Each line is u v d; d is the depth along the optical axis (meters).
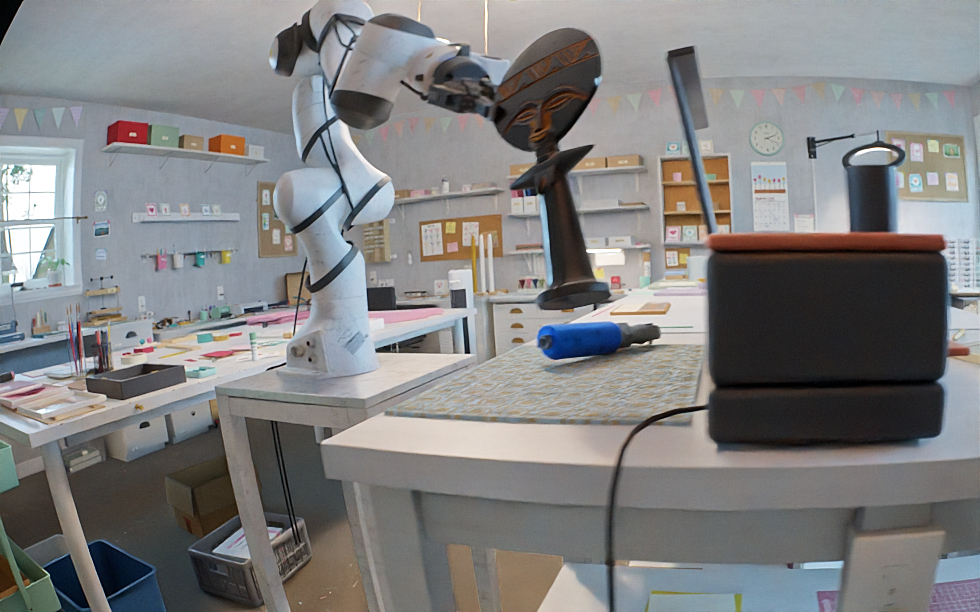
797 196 4.339
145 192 3.336
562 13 2.994
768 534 0.405
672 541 0.422
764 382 0.393
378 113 0.775
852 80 4.099
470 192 4.679
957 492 0.342
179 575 1.624
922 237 0.355
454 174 4.908
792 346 0.383
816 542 0.398
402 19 0.724
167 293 3.640
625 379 0.638
